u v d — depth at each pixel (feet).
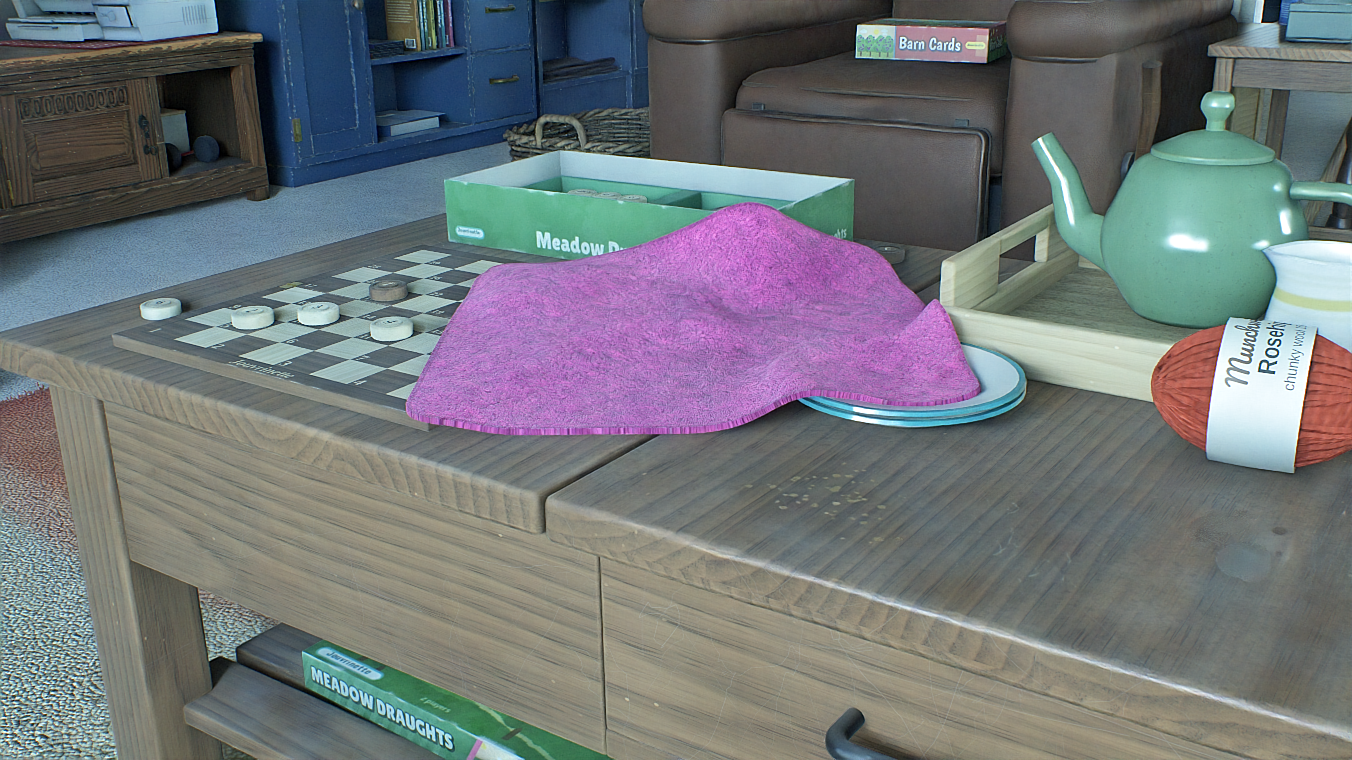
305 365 2.960
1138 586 2.019
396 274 3.688
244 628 4.851
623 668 2.515
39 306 8.989
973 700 2.088
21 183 10.279
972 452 2.520
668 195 4.240
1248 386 2.297
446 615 2.785
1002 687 2.051
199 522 3.219
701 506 2.311
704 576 2.195
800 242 3.568
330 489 2.887
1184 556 2.109
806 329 3.216
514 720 3.396
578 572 2.523
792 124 7.808
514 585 2.637
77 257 10.262
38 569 5.317
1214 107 3.072
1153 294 3.114
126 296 9.192
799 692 2.285
